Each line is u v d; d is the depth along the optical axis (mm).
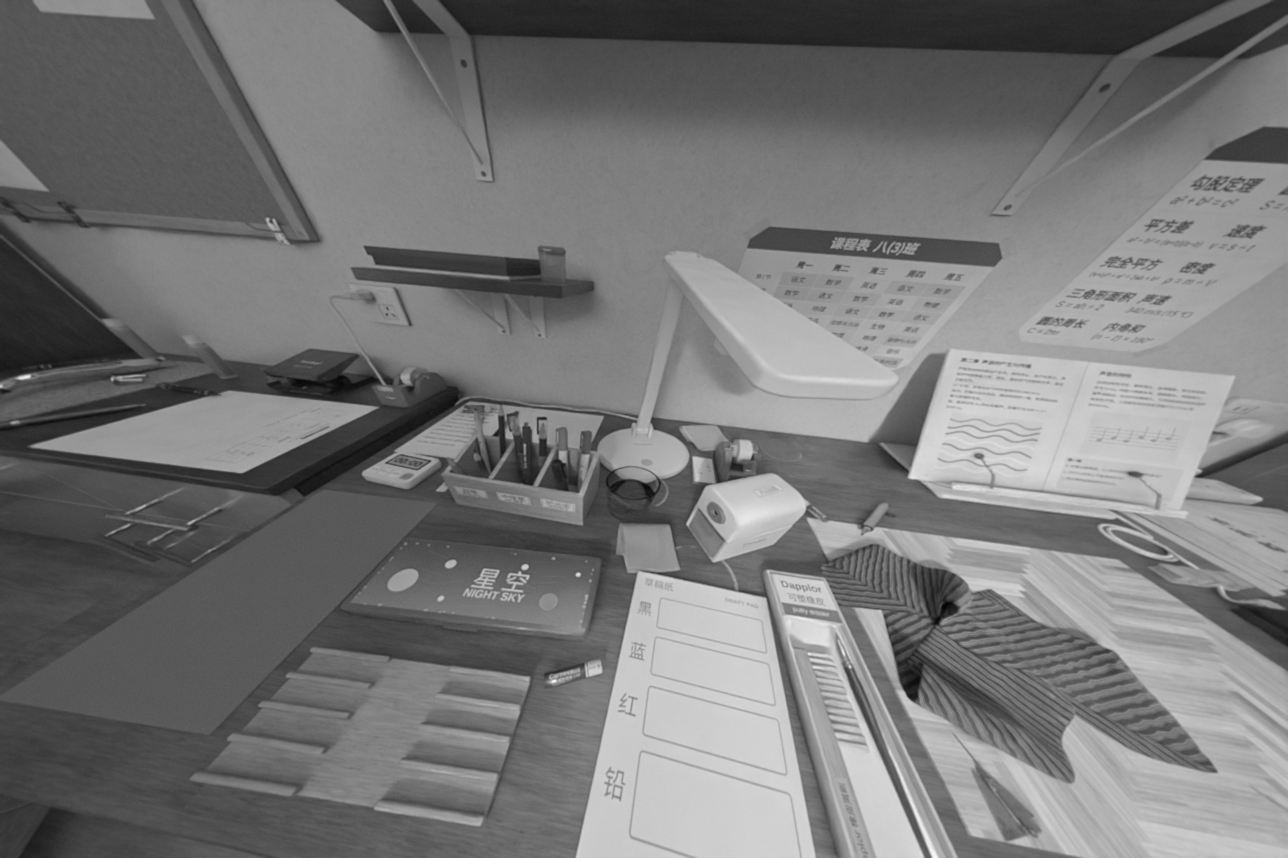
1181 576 341
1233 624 306
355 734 189
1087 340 436
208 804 165
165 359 640
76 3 330
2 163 456
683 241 419
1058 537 400
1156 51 261
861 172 348
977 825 177
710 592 291
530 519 361
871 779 190
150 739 184
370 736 189
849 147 336
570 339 547
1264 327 399
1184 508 443
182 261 542
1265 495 522
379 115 370
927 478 442
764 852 162
